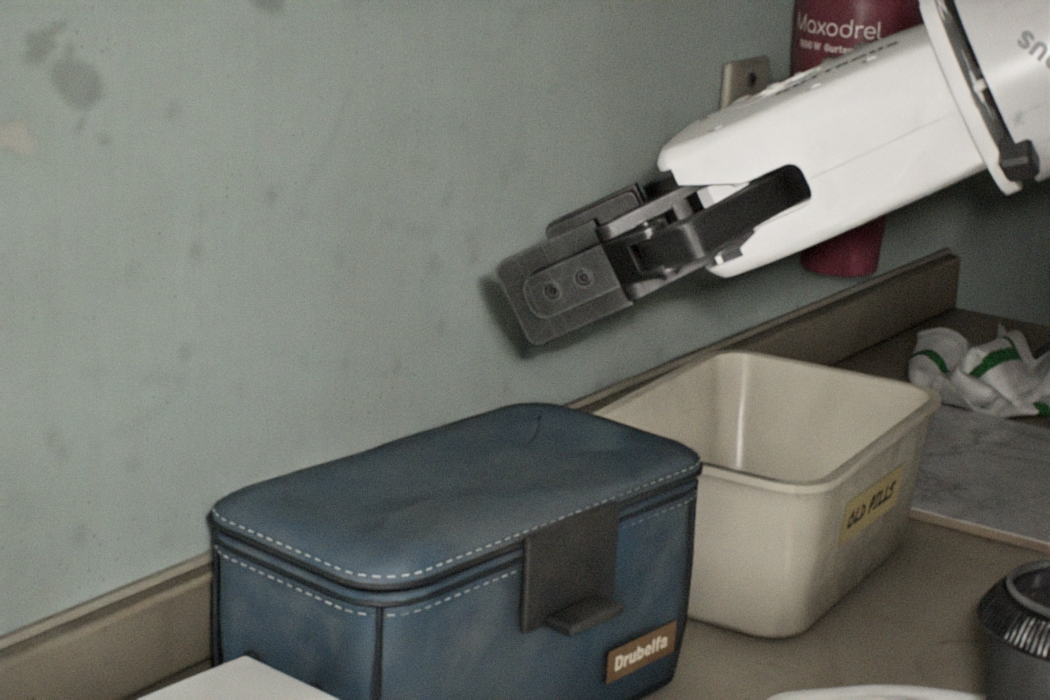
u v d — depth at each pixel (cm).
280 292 93.7
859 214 62.8
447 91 101.2
